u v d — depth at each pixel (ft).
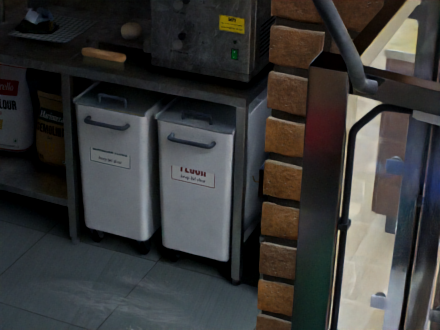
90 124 13.598
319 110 3.876
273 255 6.946
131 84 13.174
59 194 14.720
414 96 3.741
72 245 14.858
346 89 3.795
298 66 6.267
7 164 15.507
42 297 13.659
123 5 15.185
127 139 13.647
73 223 14.712
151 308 13.522
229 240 13.815
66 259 14.519
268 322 7.214
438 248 6.935
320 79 3.818
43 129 15.133
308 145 3.961
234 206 13.468
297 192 6.643
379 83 3.775
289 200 6.728
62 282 13.997
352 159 3.945
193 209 13.737
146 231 14.308
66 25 14.848
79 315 13.325
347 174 3.977
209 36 12.801
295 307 4.322
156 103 13.636
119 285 13.983
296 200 6.688
